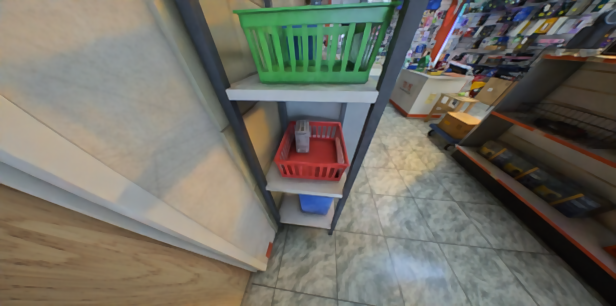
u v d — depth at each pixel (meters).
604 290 0.586
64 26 0.118
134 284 0.234
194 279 0.359
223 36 0.296
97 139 0.142
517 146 1.085
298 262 0.745
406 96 2.193
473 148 1.288
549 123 0.821
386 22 0.217
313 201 0.697
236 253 0.427
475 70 2.977
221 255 0.418
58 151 0.120
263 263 0.679
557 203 0.791
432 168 1.281
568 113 0.854
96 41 0.136
